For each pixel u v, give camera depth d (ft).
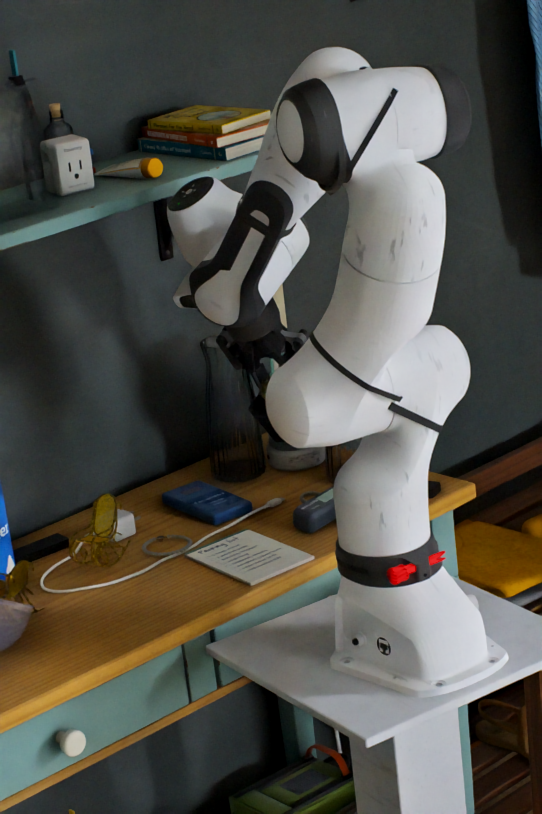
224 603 8.354
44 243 9.153
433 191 7.081
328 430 7.526
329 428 7.522
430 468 11.215
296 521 8.924
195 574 8.664
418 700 7.633
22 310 9.135
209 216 8.384
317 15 10.044
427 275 7.236
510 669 7.781
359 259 7.201
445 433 11.249
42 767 7.929
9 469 9.242
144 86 9.382
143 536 9.124
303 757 10.498
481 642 7.810
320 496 9.017
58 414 9.380
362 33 10.277
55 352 9.305
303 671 7.969
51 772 7.966
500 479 11.242
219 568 8.654
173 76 9.489
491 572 10.054
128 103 9.336
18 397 9.206
